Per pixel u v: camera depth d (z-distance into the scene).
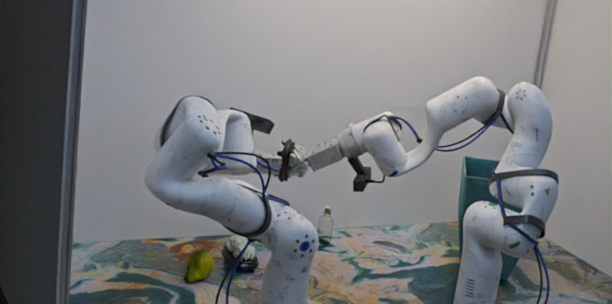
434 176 3.182
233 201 2.085
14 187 2.271
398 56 2.997
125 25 2.624
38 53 2.043
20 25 2.188
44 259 2.034
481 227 2.416
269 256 2.825
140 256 2.717
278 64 2.842
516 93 2.466
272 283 2.222
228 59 2.774
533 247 2.409
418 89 3.061
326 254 2.888
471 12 3.059
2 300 2.513
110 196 2.748
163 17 2.661
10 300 2.345
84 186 2.708
